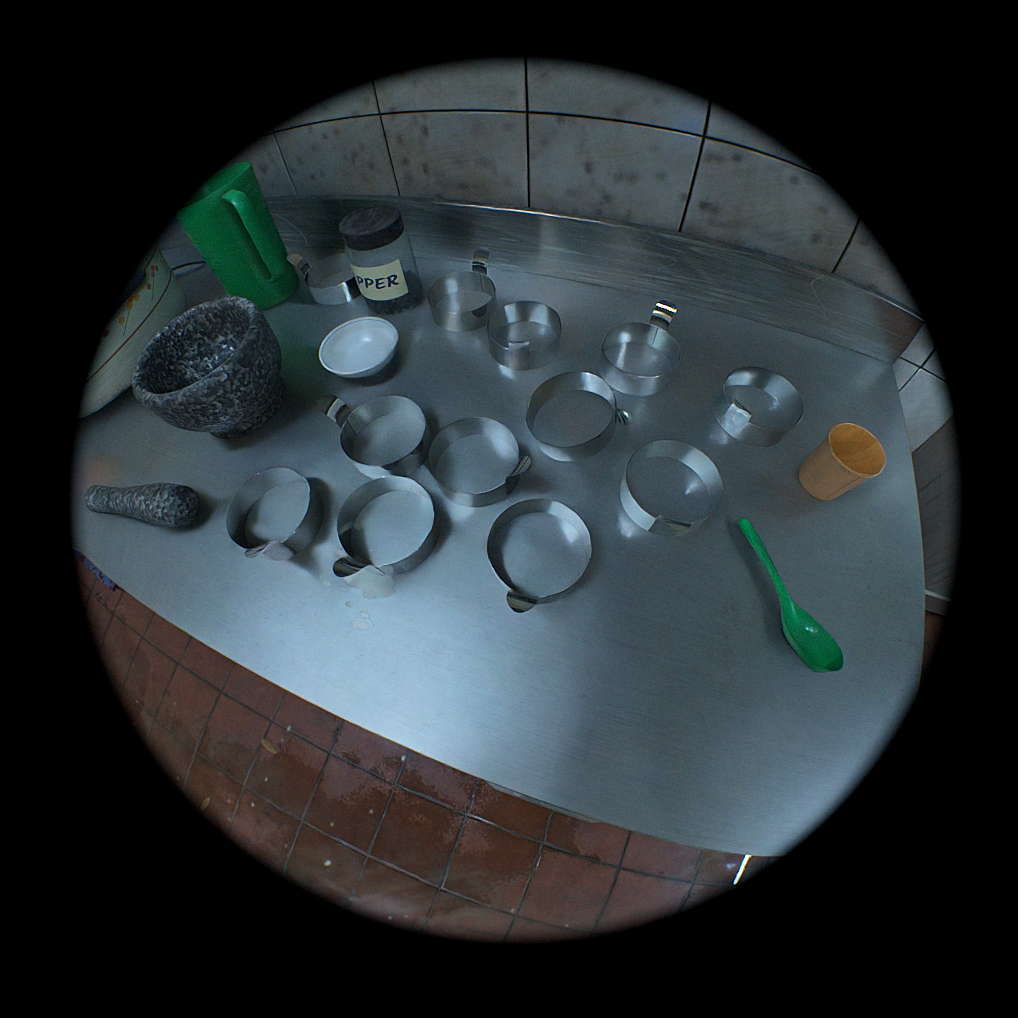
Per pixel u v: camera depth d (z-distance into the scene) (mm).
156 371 383
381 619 338
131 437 449
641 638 322
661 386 430
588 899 789
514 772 281
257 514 389
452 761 286
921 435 546
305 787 922
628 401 434
